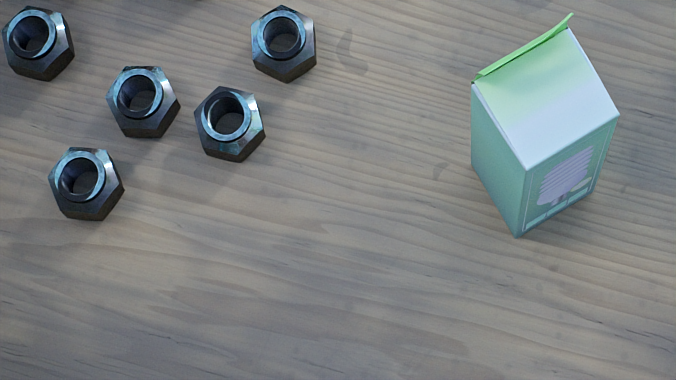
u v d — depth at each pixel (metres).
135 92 1.002
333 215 0.982
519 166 0.834
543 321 0.963
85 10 1.022
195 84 1.007
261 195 0.986
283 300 0.968
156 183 0.989
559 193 0.927
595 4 1.019
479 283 0.969
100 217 0.973
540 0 1.020
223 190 0.988
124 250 0.978
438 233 0.978
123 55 1.013
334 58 1.011
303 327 0.963
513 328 0.962
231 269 0.974
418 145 0.994
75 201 0.956
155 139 0.997
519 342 0.959
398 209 0.983
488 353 0.958
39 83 1.008
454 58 1.010
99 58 1.013
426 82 1.006
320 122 0.999
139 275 0.973
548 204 0.938
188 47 1.014
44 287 0.972
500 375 0.954
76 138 0.998
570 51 0.842
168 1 1.023
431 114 1.000
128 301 0.969
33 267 0.975
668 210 0.981
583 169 0.905
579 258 0.973
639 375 0.953
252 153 0.994
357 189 0.987
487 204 0.983
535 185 0.869
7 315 0.967
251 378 0.955
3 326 0.965
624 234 0.977
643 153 0.991
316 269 0.973
